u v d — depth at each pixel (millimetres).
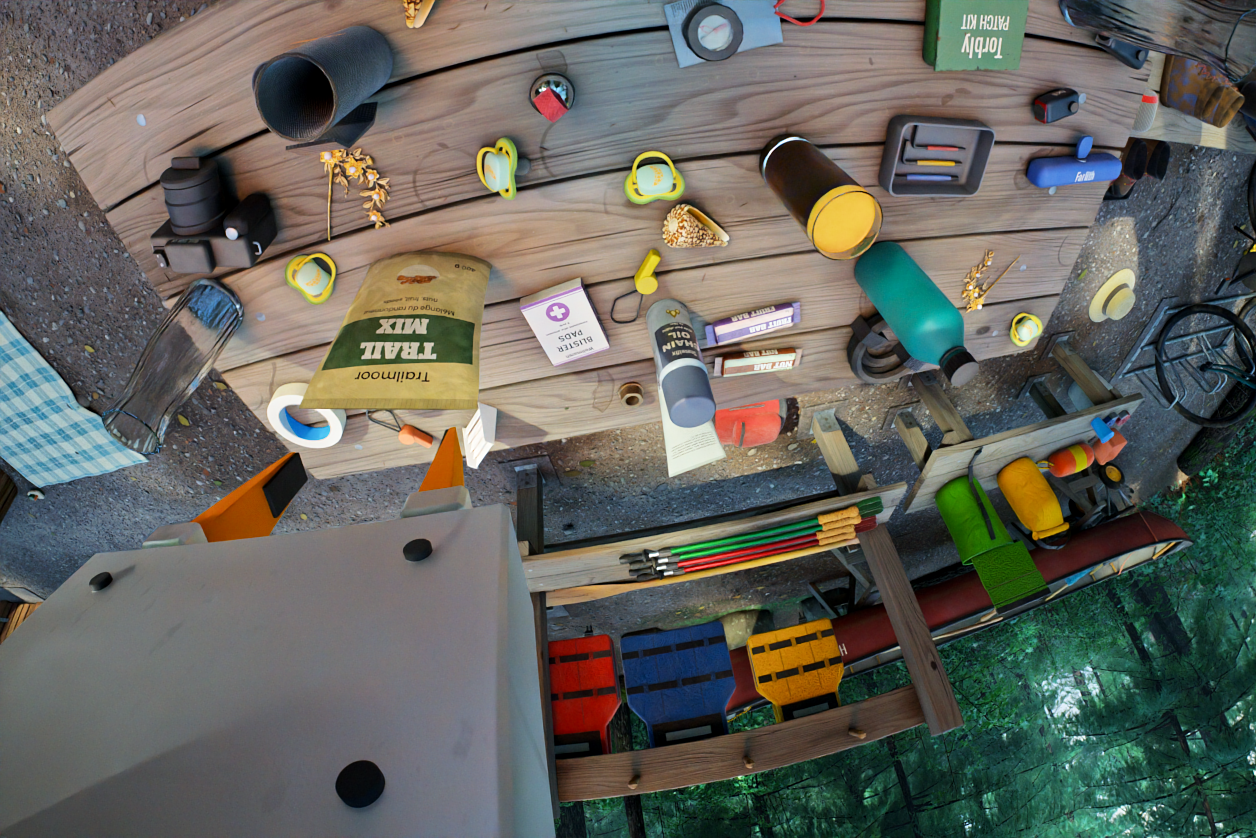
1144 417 2866
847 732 1336
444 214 464
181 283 443
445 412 668
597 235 512
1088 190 526
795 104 431
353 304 429
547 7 342
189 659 60
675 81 405
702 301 596
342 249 467
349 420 649
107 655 57
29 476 1582
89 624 63
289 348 543
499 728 55
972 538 1634
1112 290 1745
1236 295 1968
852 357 664
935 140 465
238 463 1784
